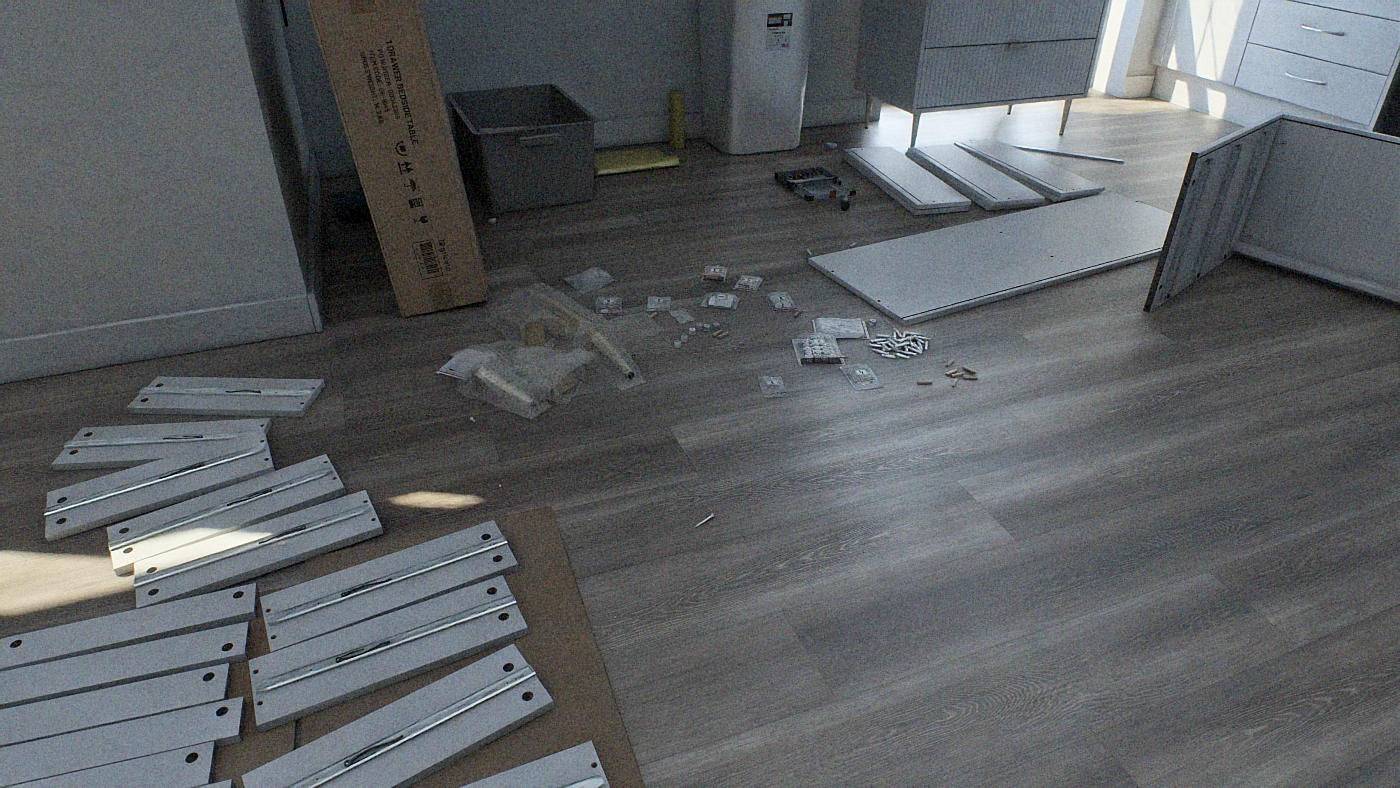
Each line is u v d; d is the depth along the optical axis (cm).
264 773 99.1
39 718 104.5
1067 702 111.2
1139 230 247.1
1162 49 377.7
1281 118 217.8
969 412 168.8
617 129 311.0
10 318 169.8
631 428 163.1
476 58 282.7
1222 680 114.0
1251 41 337.8
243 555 130.2
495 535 134.7
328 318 199.6
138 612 119.8
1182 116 364.3
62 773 98.2
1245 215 230.0
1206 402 172.6
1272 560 133.7
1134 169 300.4
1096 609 125.0
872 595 127.3
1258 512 143.6
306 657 113.8
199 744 102.2
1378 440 161.7
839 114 340.5
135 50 155.0
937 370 182.2
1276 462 155.6
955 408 169.9
